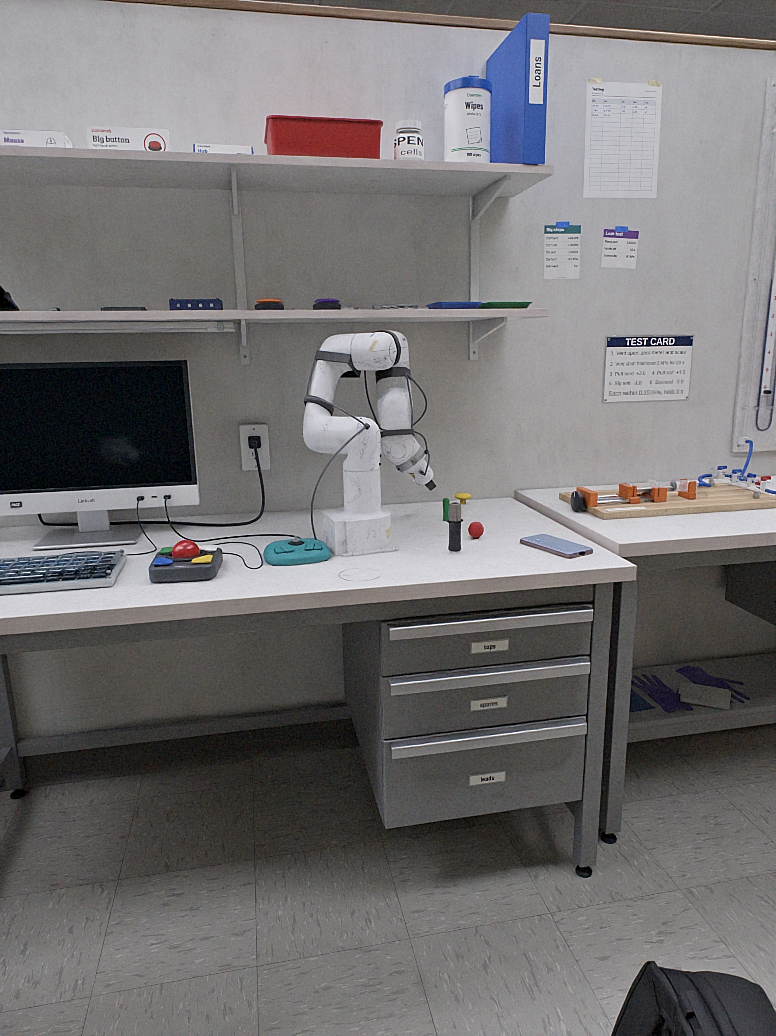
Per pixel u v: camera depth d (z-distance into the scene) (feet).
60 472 5.277
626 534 5.075
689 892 5.057
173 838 5.707
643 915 4.860
